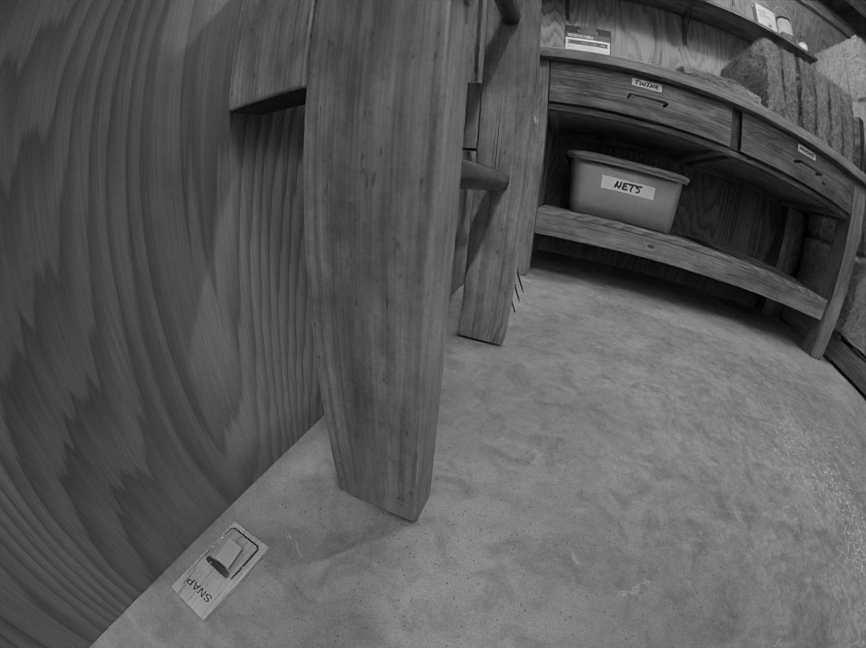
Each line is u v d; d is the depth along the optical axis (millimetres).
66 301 100
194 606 146
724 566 182
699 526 239
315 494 291
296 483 300
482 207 510
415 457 226
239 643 135
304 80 142
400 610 193
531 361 563
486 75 411
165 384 182
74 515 95
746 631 102
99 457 125
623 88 675
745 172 766
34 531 58
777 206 891
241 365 256
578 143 1245
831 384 478
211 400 227
